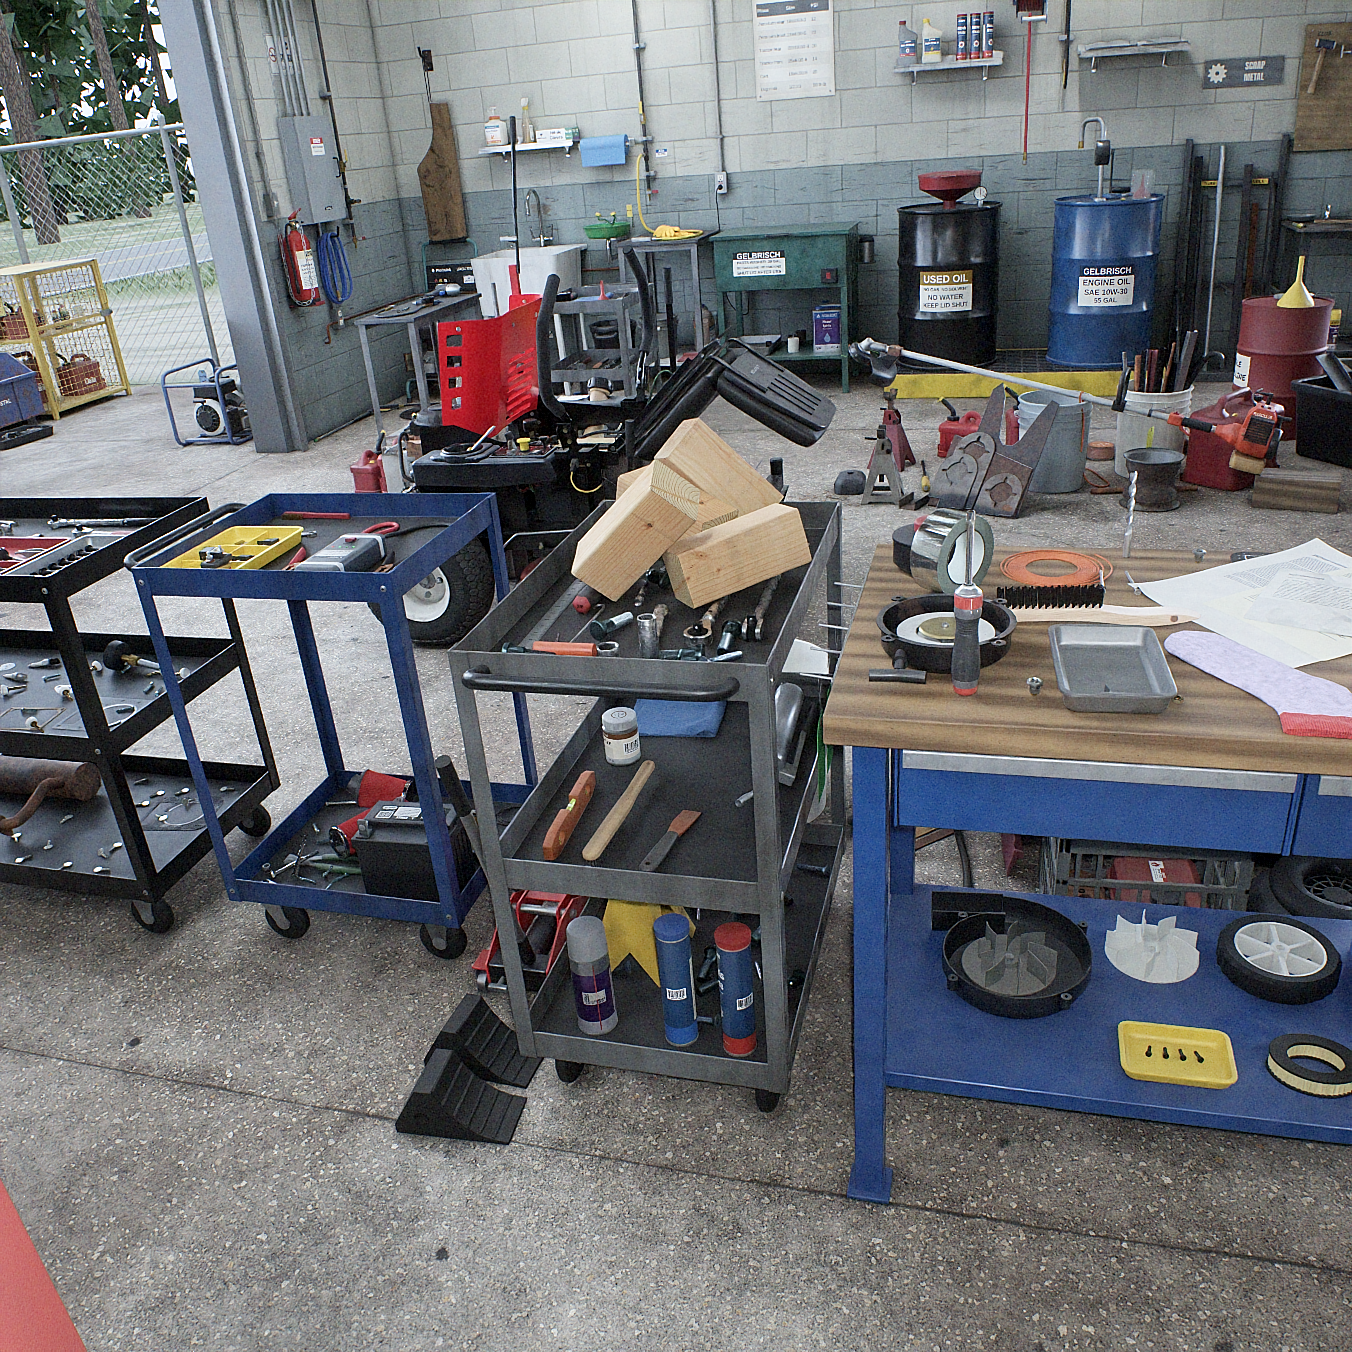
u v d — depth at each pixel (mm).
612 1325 1574
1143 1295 1546
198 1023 2202
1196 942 1894
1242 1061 1652
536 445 3561
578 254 7157
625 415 4009
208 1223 1776
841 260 6365
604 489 3569
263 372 6271
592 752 2096
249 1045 2137
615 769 2034
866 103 6515
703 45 6604
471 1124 1890
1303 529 4137
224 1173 1864
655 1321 1574
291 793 2981
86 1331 1615
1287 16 5799
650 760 2054
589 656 1526
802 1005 1897
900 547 1715
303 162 6253
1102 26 6042
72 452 6964
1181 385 4611
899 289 6475
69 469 6554
